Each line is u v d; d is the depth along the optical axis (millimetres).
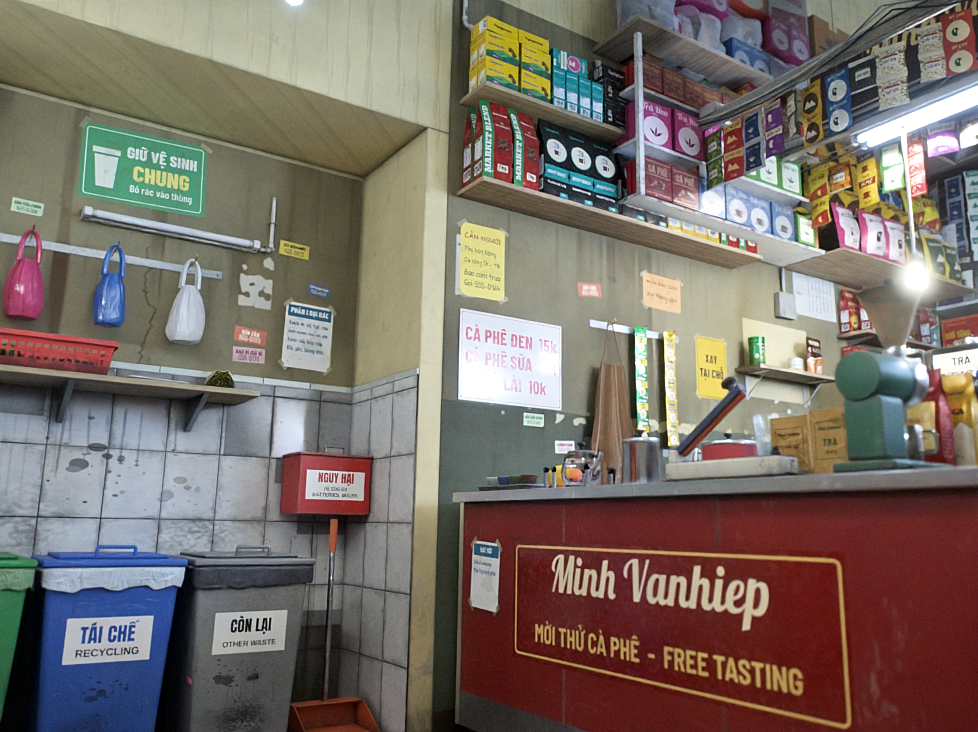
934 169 5086
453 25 3470
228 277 3382
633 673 2178
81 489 2959
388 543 3140
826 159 4506
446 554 3058
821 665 1730
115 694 2500
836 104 3214
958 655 1506
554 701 2431
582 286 3637
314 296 3578
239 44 2925
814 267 4417
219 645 2678
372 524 3275
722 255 4003
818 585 1759
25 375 2705
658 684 2100
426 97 3336
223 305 3352
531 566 2603
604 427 3540
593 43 3920
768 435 4169
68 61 2883
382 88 3226
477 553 2868
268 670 2759
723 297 4150
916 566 1590
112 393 3056
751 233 3929
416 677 2917
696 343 3984
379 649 3095
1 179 2979
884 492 1662
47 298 3001
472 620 2844
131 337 3139
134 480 3060
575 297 3607
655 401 3775
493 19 3352
